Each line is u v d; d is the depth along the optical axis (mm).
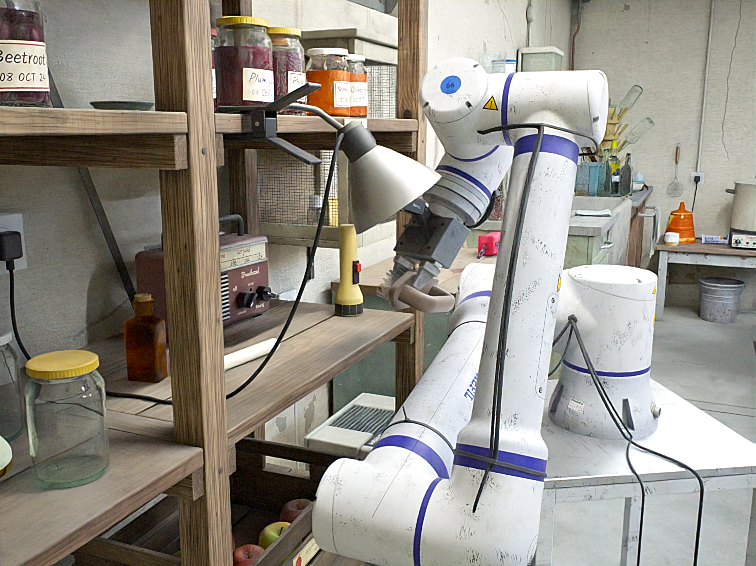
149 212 1387
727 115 4921
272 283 1810
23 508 703
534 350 903
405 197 861
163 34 758
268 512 1428
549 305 922
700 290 4865
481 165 1118
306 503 1336
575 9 5181
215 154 811
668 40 4981
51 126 606
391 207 862
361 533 896
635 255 4759
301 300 1951
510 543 840
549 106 970
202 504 855
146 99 1354
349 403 1934
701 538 2276
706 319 4841
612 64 5151
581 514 2417
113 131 670
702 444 1293
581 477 1173
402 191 863
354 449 1673
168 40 757
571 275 1342
